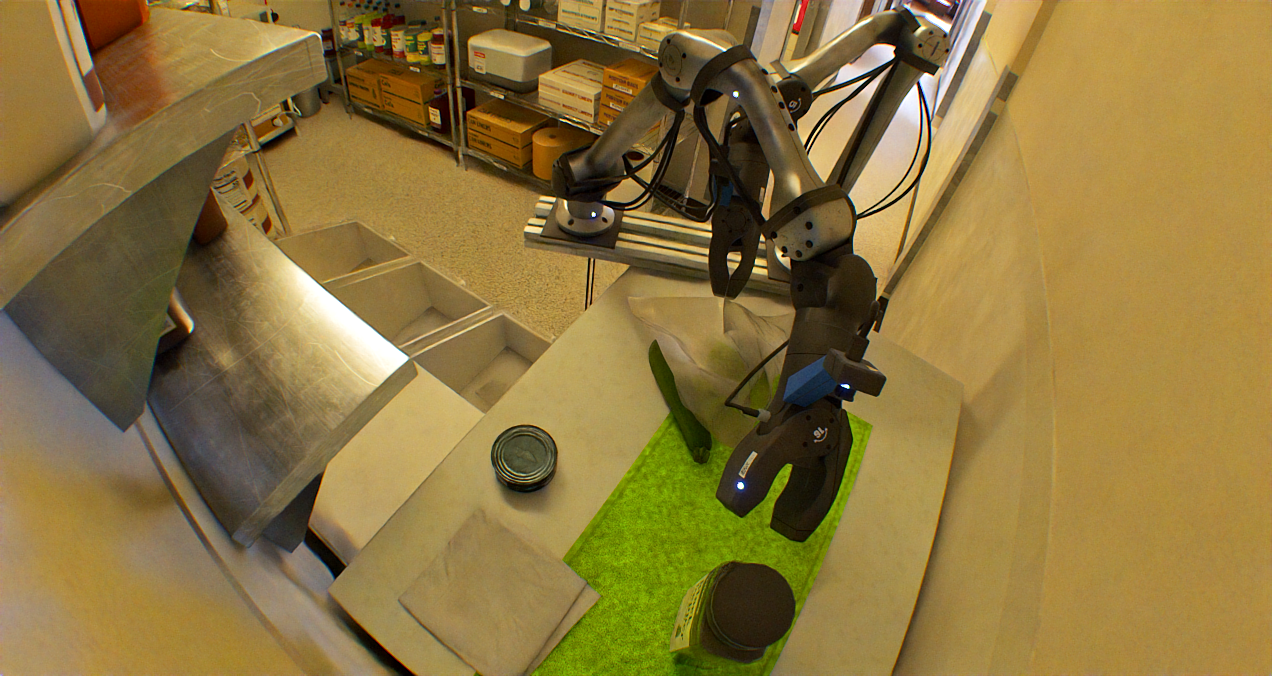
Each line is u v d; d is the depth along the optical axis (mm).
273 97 255
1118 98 582
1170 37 410
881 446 729
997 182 1247
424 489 594
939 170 2519
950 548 617
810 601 570
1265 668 96
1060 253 683
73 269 207
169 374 471
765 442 424
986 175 1410
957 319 1131
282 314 559
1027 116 1141
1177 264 353
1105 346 460
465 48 2650
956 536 620
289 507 554
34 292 179
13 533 80
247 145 2495
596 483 638
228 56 231
